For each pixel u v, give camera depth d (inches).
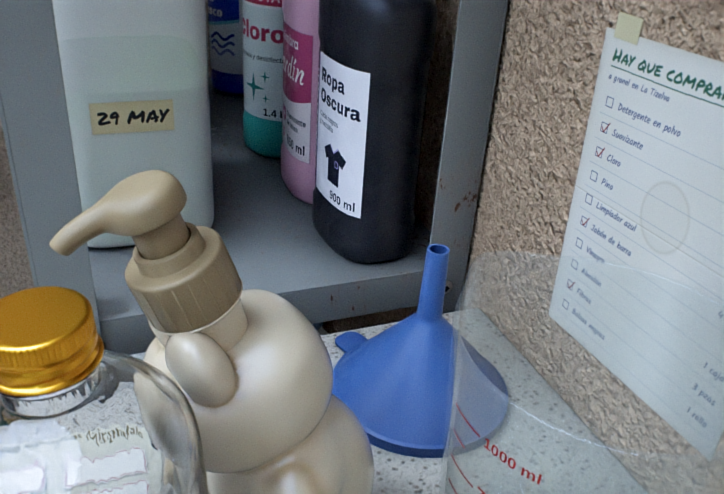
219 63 33.09
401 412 15.64
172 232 9.07
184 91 18.92
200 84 19.23
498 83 18.46
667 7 12.81
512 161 18.38
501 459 9.24
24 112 14.48
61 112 14.76
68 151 15.22
